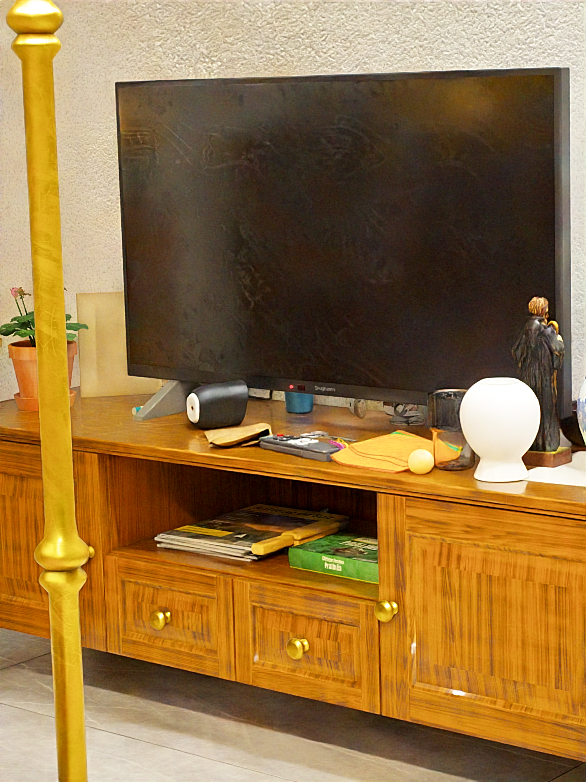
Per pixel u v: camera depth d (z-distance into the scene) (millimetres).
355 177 3239
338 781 3127
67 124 3988
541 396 2970
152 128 3520
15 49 1331
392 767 3183
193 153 3464
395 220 3199
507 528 2828
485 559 2868
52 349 1364
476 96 3063
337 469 3016
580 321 3270
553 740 2829
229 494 3635
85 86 3939
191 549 3362
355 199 3246
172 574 3284
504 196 3056
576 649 2786
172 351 3567
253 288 3419
